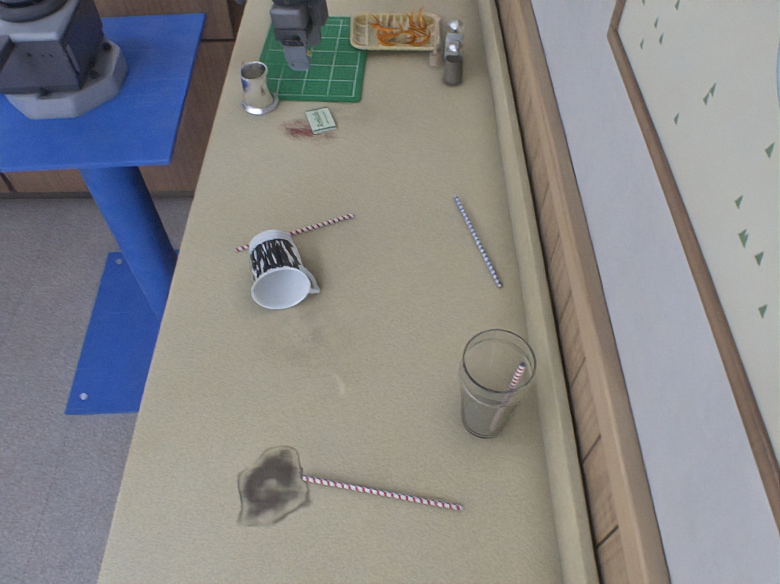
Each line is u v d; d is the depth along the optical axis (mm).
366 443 809
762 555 366
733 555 398
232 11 1701
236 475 784
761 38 358
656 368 524
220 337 904
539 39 928
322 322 919
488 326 914
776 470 342
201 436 815
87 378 1885
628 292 588
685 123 458
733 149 392
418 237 1015
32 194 2331
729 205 397
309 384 860
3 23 1106
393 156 1128
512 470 787
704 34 427
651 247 534
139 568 718
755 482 375
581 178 736
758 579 369
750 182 373
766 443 351
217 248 1003
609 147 638
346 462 794
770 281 353
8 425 1807
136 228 1565
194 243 1009
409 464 793
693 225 447
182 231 2250
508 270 975
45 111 1202
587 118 711
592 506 670
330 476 784
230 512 757
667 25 486
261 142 1152
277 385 859
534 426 822
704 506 438
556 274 825
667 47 486
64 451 1761
